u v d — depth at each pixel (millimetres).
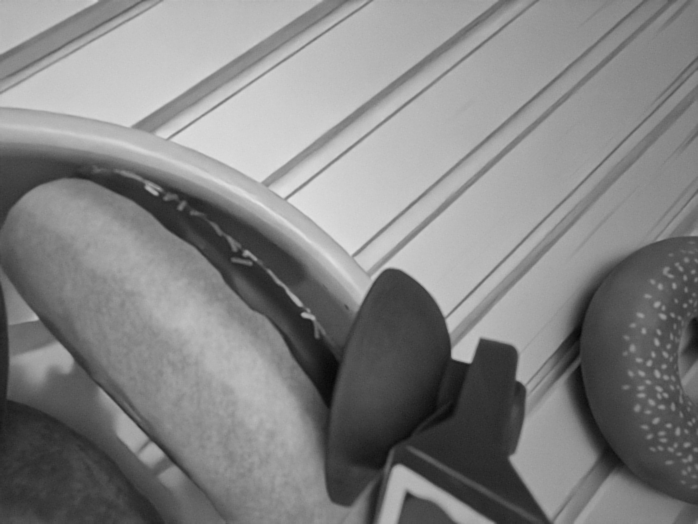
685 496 203
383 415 77
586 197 253
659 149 257
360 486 81
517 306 223
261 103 206
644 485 226
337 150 225
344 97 216
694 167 261
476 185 226
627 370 197
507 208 229
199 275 89
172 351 84
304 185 206
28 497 126
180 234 93
